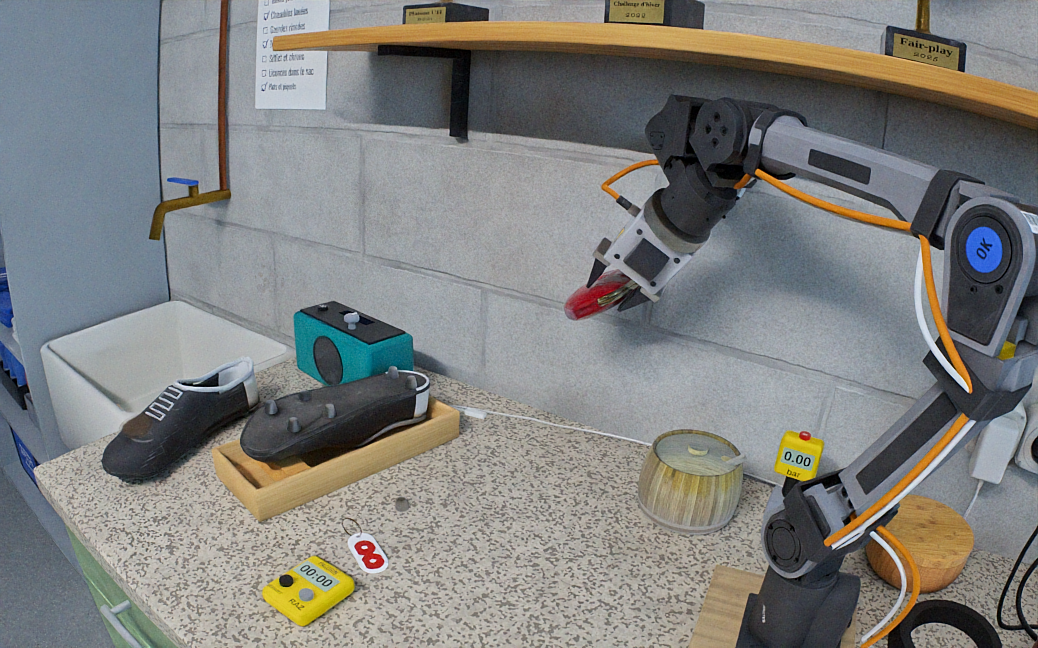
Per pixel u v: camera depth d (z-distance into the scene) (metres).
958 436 0.341
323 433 0.744
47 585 1.568
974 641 0.522
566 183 0.876
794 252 0.738
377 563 0.640
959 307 0.332
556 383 0.982
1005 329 0.306
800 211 0.719
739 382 0.825
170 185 1.429
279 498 0.696
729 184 0.570
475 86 0.905
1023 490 0.639
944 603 0.557
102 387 1.355
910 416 0.395
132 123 1.323
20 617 1.420
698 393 0.861
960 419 0.336
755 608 0.548
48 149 1.156
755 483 0.813
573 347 0.948
